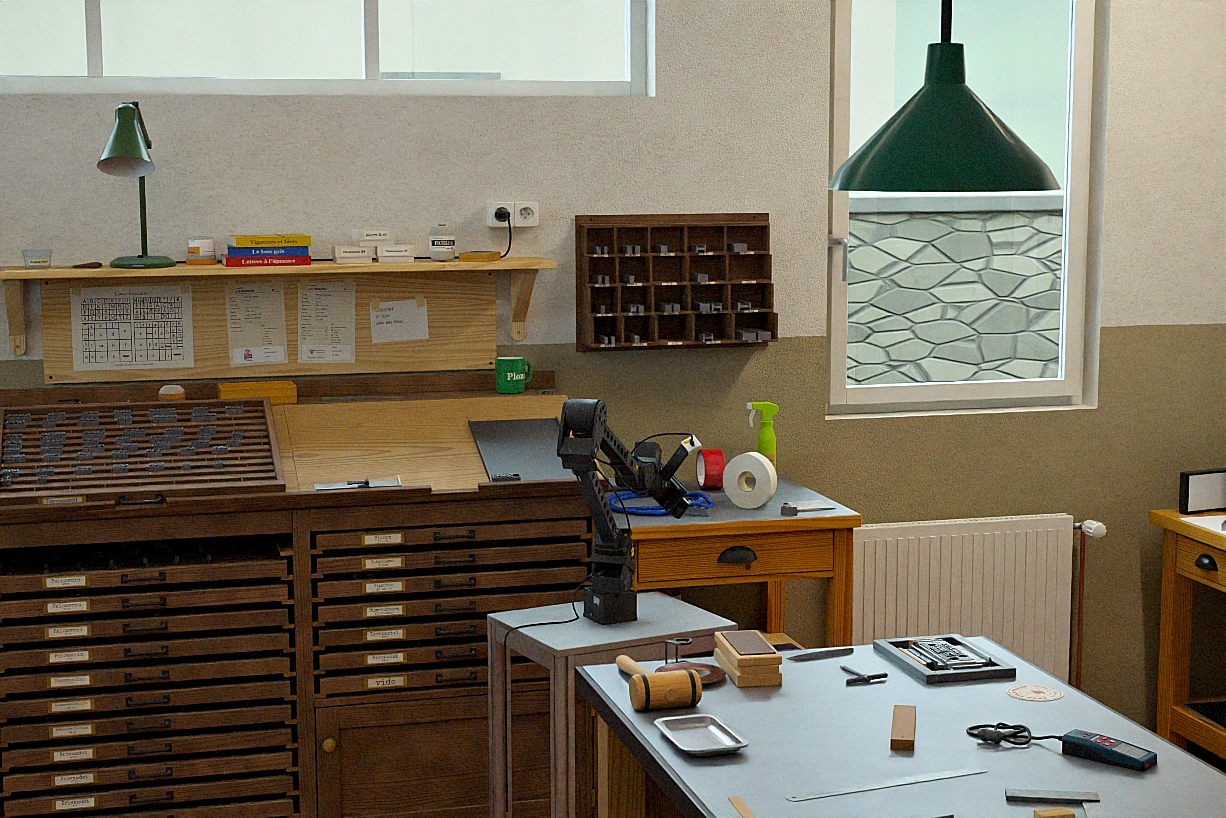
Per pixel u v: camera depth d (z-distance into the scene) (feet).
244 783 14.578
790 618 17.653
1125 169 17.924
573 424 13.179
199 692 14.396
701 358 17.094
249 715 14.518
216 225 15.850
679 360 17.044
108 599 14.130
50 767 14.476
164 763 14.410
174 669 14.325
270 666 14.509
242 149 15.823
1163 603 18.238
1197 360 18.390
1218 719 17.714
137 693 14.279
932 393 17.899
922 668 10.817
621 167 16.672
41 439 14.749
